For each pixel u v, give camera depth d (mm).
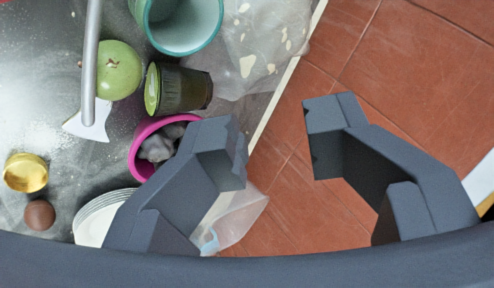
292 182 589
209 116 502
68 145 340
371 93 407
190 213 62
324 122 52
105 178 440
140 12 200
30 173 319
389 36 359
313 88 506
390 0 340
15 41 200
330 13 439
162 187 53
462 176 294
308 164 545
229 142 61
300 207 578
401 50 347
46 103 274
